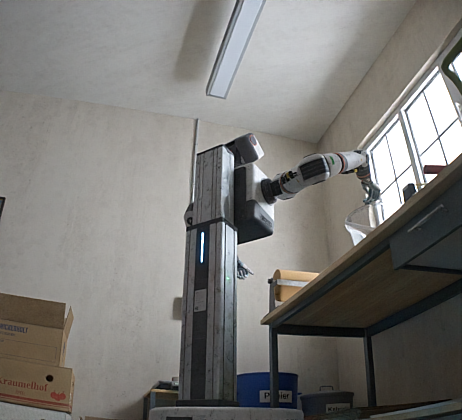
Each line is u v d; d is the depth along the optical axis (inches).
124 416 97.10
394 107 111.92
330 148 146.10
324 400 98.57
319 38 116.09
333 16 109.11
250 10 100.13
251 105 141.13
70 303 106.80
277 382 90.65
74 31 112.92
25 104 131.49
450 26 88.01
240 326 116.92
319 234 138.82
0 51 116.82
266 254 129.97
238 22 103.42
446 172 45.60
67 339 98.45
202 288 57.92
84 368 100.00
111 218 121.55
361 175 66.03
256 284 124.34
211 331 54.17
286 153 151.42
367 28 111.86
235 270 60.95
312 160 58.94
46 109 132.83
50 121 131.10
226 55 113.09
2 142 122.67
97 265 113.84
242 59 123.86
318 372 116.26
